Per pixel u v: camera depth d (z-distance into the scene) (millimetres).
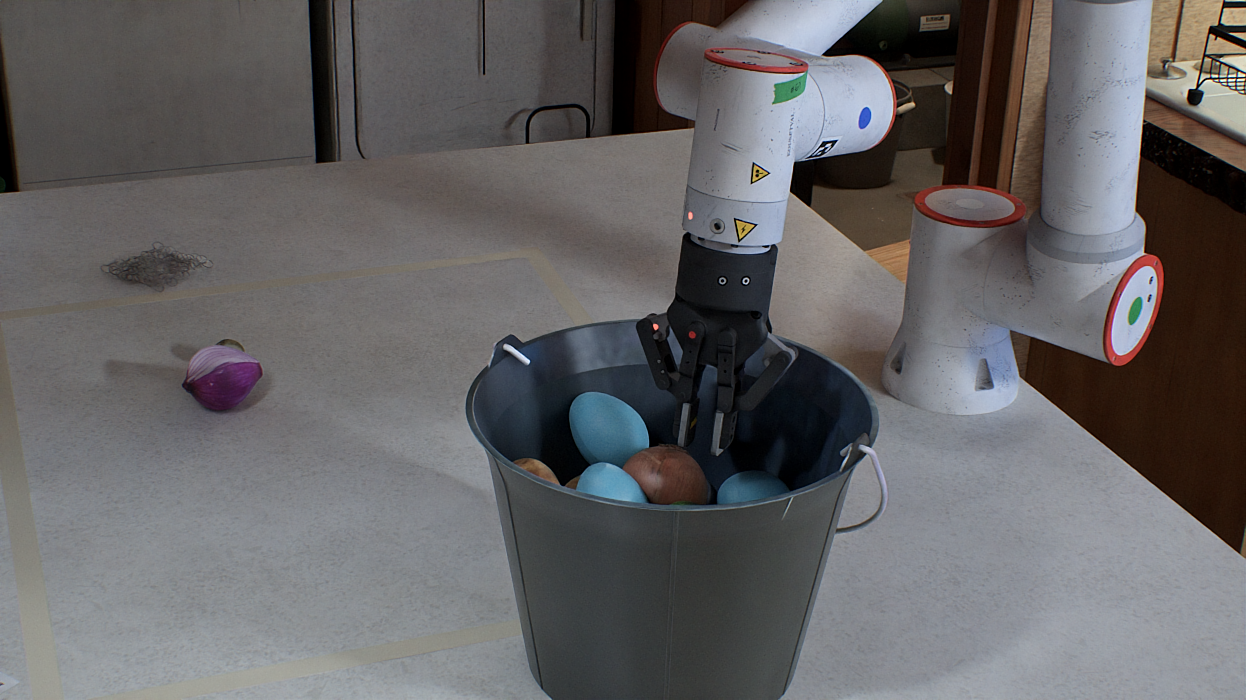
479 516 1730
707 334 1436
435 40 4349
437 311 2150
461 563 1655
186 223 2377
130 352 2028
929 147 5509
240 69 4257
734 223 1376
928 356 1944
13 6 4017
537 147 2685
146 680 1482
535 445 1539
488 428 1452
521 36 4423
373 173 2566
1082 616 1605
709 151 1370
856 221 4944
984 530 1733
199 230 2357
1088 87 1702
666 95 1524
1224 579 1667
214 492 1757
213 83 4247
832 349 2086
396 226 2388
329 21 4263
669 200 2503
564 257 2310
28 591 1594
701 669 1395
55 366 1991
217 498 1747
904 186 5202
